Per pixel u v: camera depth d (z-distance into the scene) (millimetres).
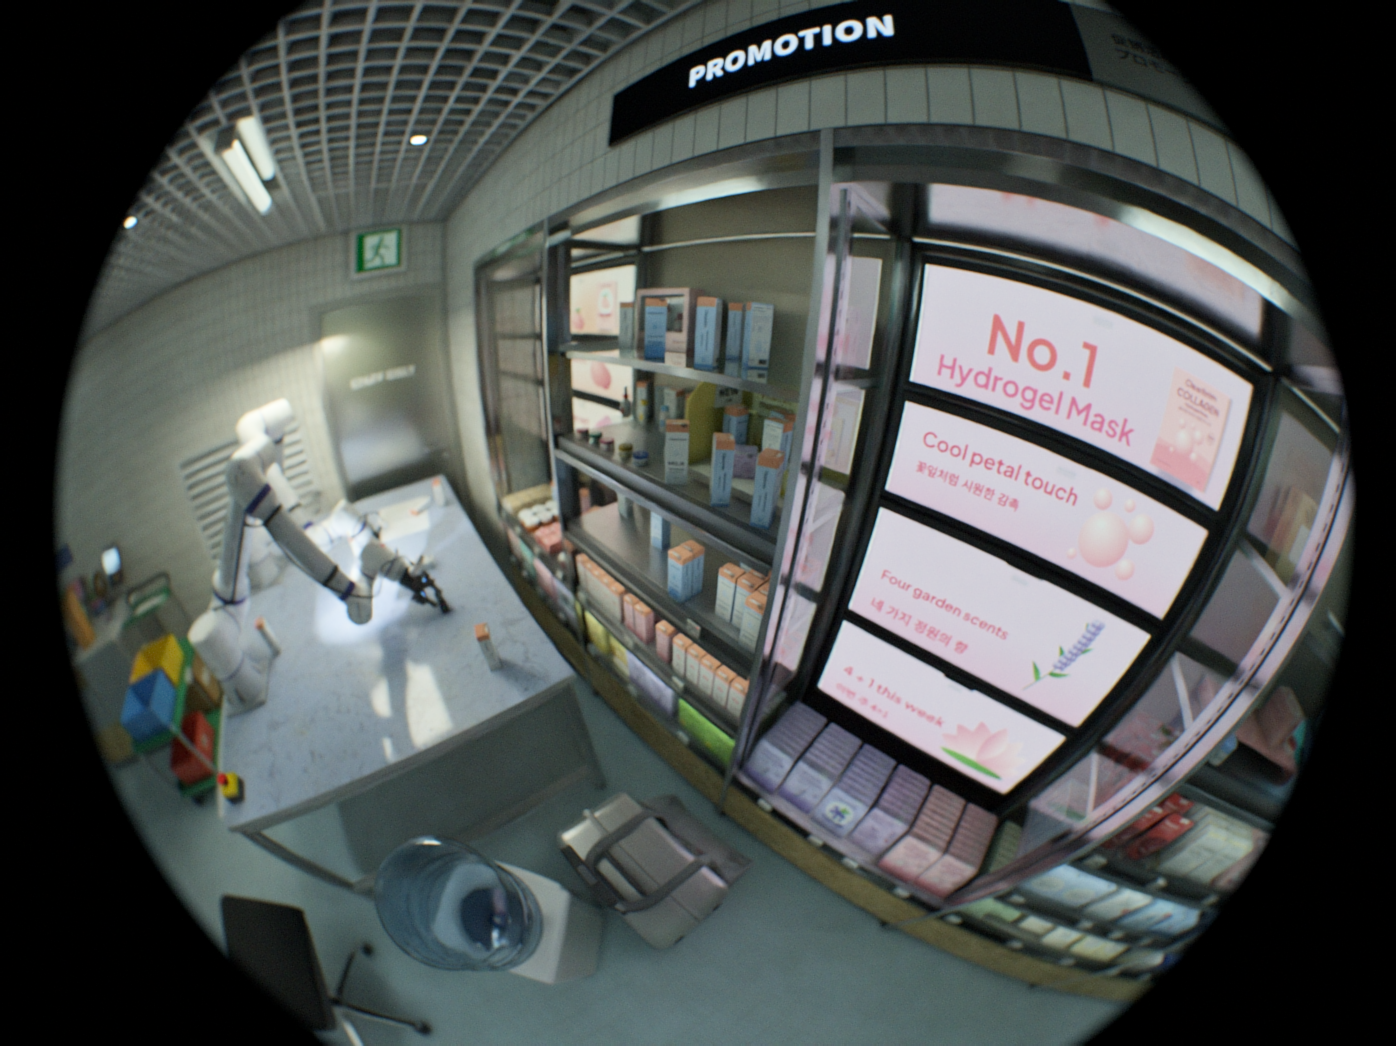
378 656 940
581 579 1500
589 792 1406
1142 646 474
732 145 463
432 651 1013
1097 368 458
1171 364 327
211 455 1007
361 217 1148
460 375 1975
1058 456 573
